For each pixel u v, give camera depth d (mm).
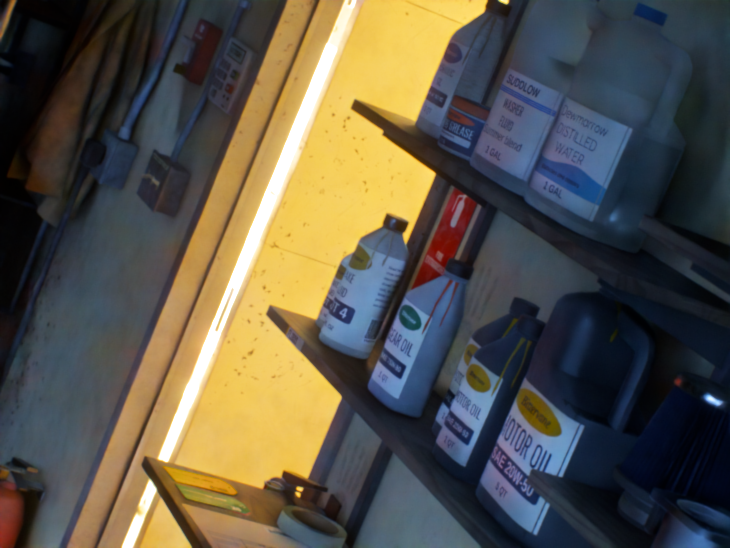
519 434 2576
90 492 4586
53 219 5209
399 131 3077
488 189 2765
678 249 2237
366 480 3380
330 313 3192
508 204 2701
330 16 4451
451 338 2928
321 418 4660
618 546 2175
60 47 5918
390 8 4431
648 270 2552
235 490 3333
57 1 6211
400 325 2963
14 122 6230
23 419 5229
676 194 2841
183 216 4617
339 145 4483
